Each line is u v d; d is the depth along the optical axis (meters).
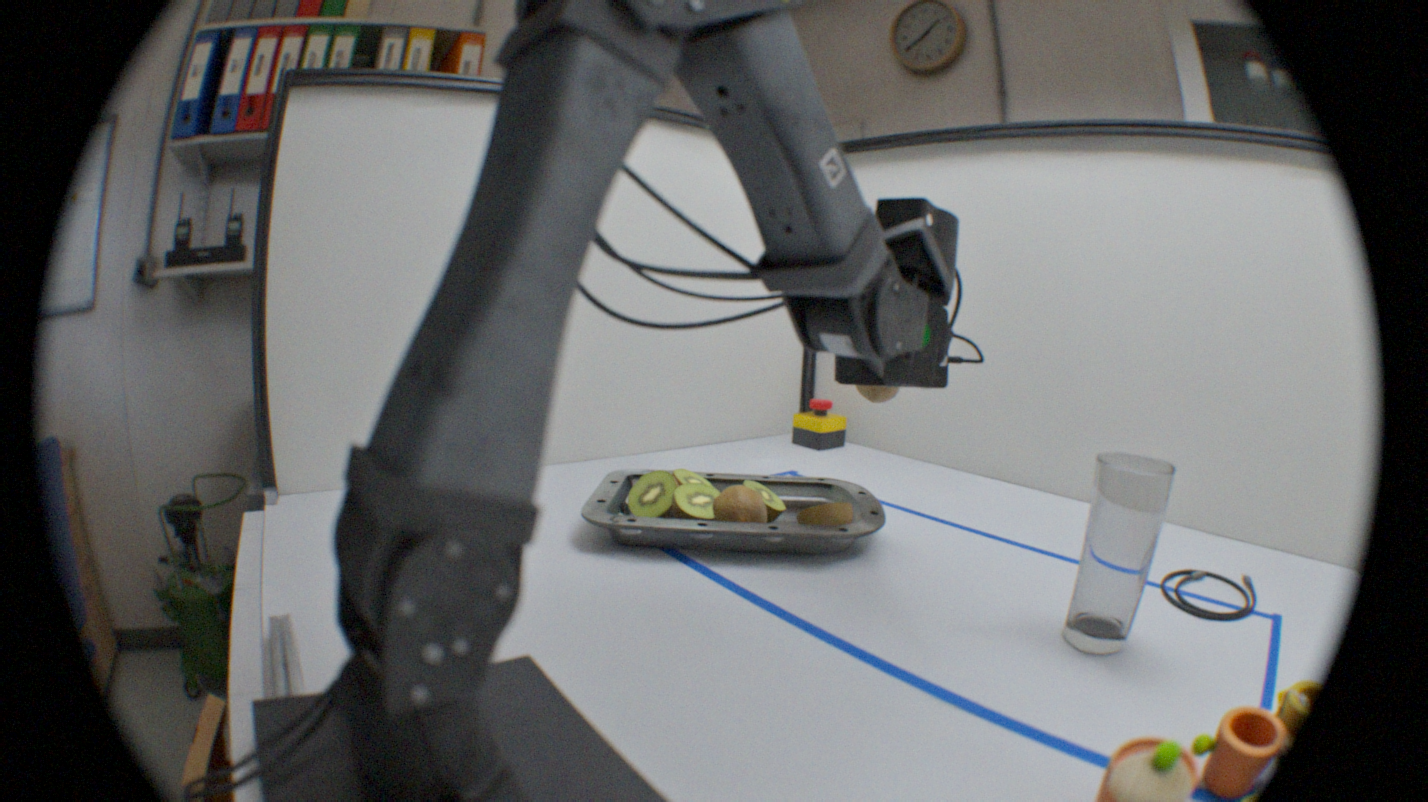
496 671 0.336
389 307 0.723
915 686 0.375
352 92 0.625
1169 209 0.623
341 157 0.640
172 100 1.101
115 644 1.129
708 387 1.061
